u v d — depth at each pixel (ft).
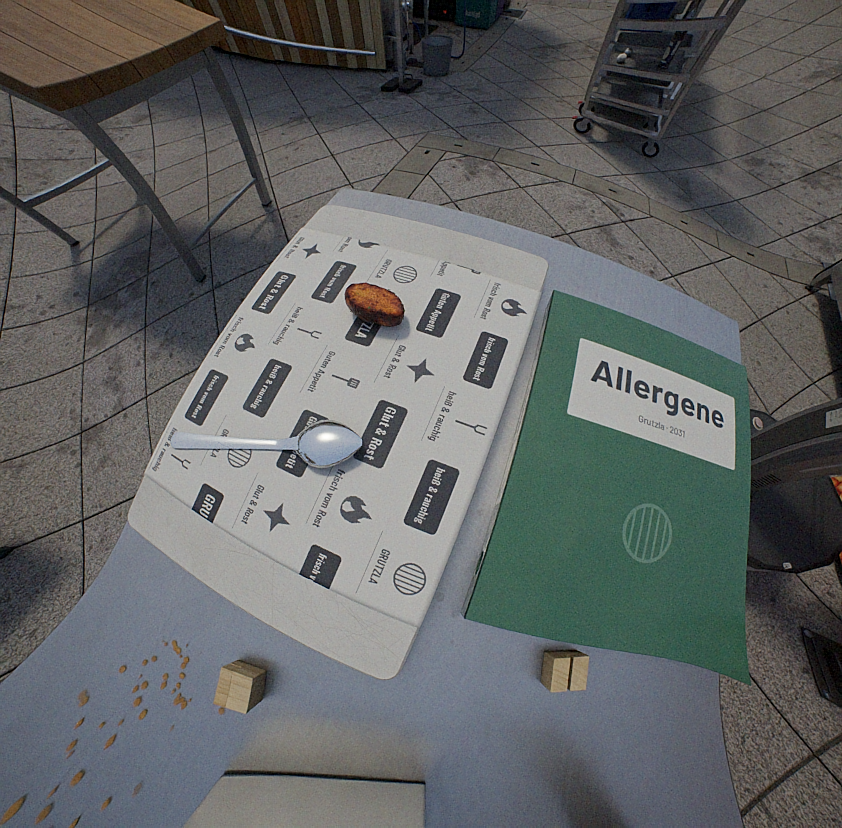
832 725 2.908
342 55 8.231
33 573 3.328
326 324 1.223
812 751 2.860
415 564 0.939
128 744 0.778
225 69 8.900
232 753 0.766
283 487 1.012
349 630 0.867
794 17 9.750
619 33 6.957
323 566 0.931
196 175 6.393
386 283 1.291
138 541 0.982
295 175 6.062
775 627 3.169
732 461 0.990
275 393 1.125
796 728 2.878
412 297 1.267
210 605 0.923
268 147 6.665
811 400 4.315
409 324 1.223
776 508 2.874
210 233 5.484
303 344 1.193
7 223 5.770
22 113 7.286
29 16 2.921
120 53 2.874
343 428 1.033
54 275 5.252
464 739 0.794
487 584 0.875
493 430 1.084
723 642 0.781
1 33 2.751
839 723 2.918
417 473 1.034
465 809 0.729
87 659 0.845
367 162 6.151
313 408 1.106
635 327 1.178
